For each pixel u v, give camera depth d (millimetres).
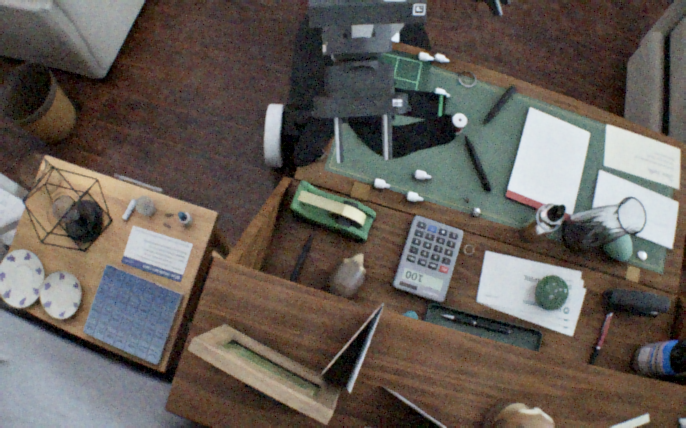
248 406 730
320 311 768
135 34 2048
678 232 1085
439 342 756
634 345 1019
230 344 718
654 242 1078
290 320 764
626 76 2016
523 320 1037
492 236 1083
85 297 1181
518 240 1080
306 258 1070
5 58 2031
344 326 762
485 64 2015
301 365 738
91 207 1203
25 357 771
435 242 1065
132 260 1205
